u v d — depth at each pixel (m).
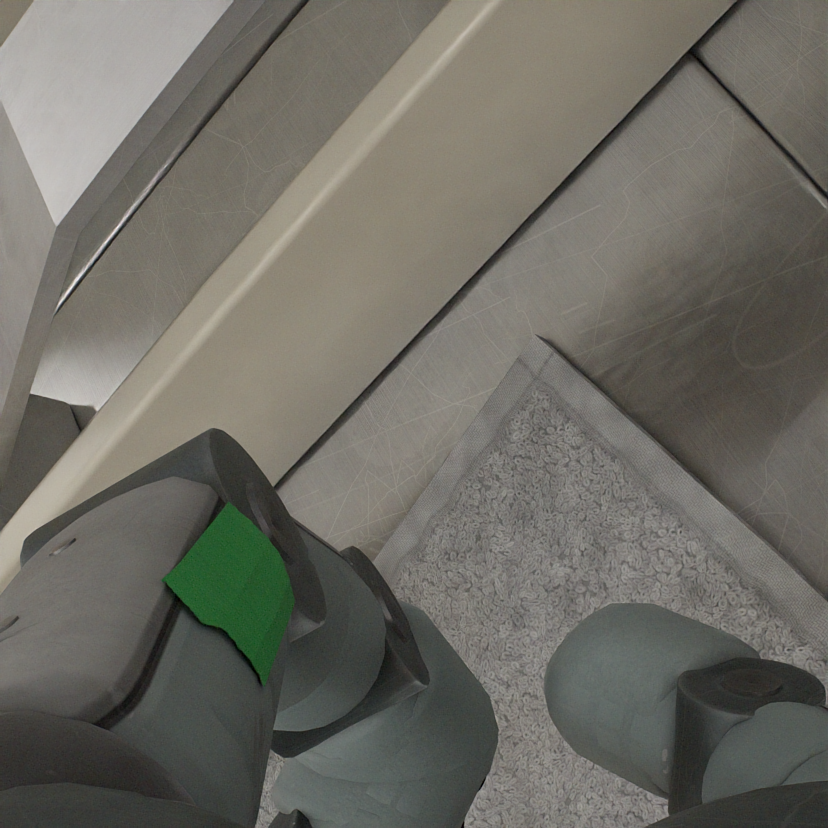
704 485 0.373
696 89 0.398
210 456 0.107
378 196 0.388
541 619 0.395
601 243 0.410
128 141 0.368
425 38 0.364
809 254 0.367
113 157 0.370
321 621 0.111
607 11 0.372
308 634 0.117
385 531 0.443
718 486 0.372
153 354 0.411
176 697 0.071
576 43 0.376
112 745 0.062
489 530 0.412
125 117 0.368
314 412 0.453
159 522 0.092
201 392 0.418
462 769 0.152
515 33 0.363
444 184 0.397
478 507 0.416
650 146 0.405
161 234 0.541
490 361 0.428
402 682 0.139
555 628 0.392
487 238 0.425
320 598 0.115
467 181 0.400
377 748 0.144
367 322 0.429
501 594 0.405
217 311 0.397
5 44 0.417
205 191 0.529
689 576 0.368
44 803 0.052
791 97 0.378
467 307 0.438
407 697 0.143
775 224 0.375
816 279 0.364
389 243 0.406
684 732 0.151
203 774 0.068
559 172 0.416
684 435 0.382
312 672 0.121
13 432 0.435
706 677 0.155
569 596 0.390
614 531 0.385
